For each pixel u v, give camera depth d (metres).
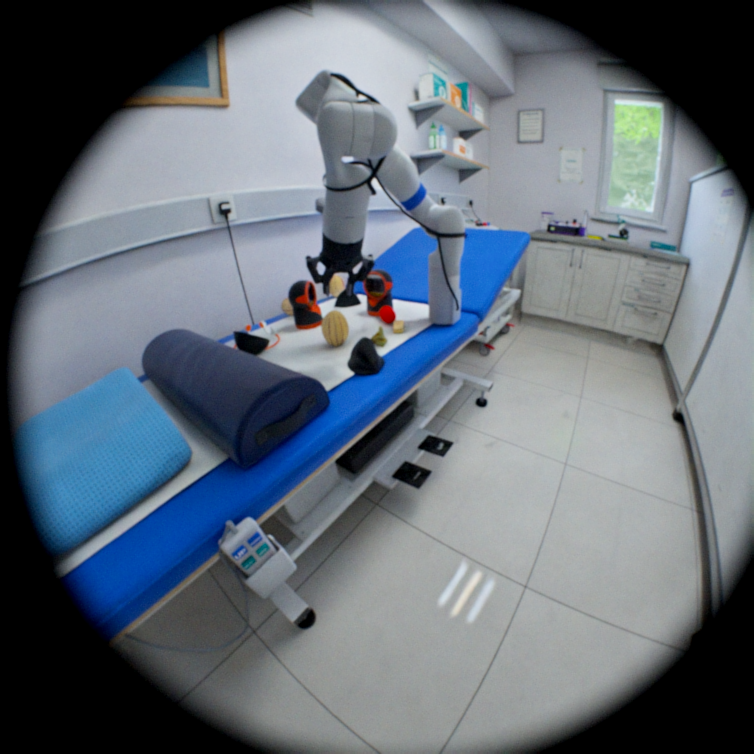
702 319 1.175
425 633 0.667
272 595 0.644
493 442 1.308
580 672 0.515
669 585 0.644
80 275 0.534
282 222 1.017
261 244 0.979
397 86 1.195
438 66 1.365
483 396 1.529
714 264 1.070
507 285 2.490
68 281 0.512
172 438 0.378
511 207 2.436
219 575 0.796
